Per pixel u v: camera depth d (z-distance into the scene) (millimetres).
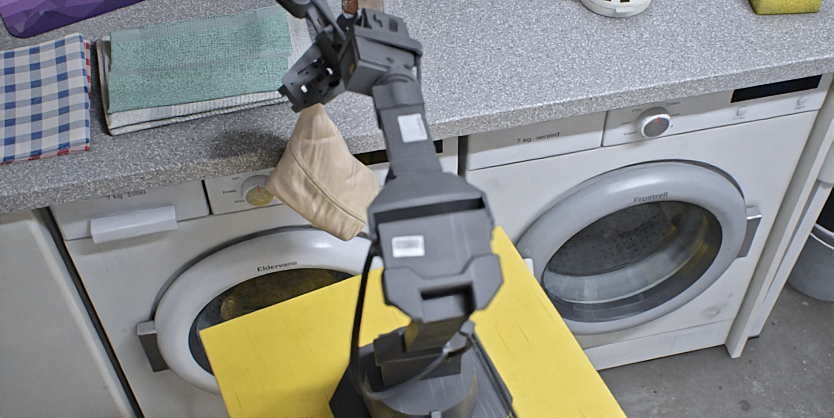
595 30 1498
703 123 1586
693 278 1871
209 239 1533
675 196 1642
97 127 1372
